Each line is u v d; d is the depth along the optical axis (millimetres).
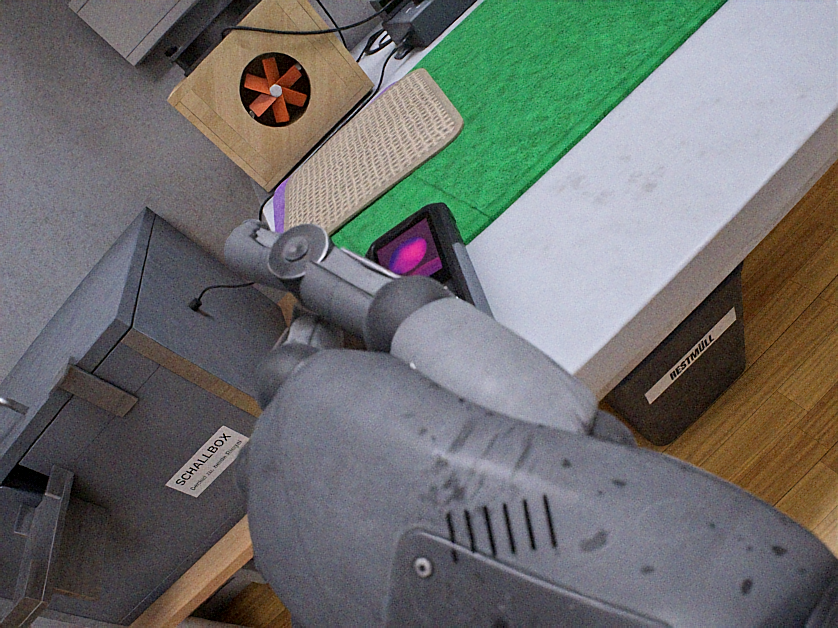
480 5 494
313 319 128
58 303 774
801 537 57
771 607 51
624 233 211
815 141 182
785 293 888
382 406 77
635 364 240
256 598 1285
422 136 375
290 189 502
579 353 191
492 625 61
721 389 848
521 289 230
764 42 220
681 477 64
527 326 215
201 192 787
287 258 115
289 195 495
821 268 867
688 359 719
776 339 855
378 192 367
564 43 334
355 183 403
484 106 352
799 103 189
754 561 54
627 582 55
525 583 59
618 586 56
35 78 612
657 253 194
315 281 110
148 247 606
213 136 503
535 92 319
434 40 528
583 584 57
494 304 236
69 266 754
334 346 111
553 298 215
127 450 497
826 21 202
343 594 75
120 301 452
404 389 79
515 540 62
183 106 476
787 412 778
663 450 877
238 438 549
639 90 259
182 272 635
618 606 55
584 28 329
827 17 203
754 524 57
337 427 77
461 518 65
